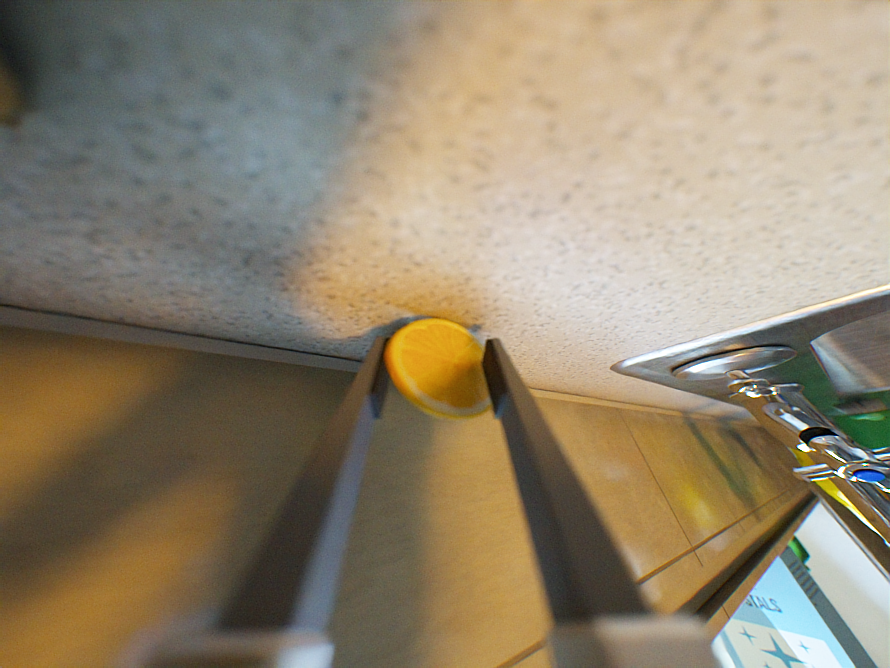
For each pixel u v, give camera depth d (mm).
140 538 82
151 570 80
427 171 62
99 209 65
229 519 95
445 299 108
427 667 100
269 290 96
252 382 124
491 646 114
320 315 112
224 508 95
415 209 70
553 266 94
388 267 89
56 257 76
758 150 63
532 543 61
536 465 60
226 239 75
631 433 301
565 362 185
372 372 87
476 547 135
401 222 74
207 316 107
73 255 76
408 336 103
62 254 76
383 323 121
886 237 93
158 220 68
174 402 105
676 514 253
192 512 91
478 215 73
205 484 96
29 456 80
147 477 90
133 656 71
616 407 320
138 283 88
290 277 90
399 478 135
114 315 102
